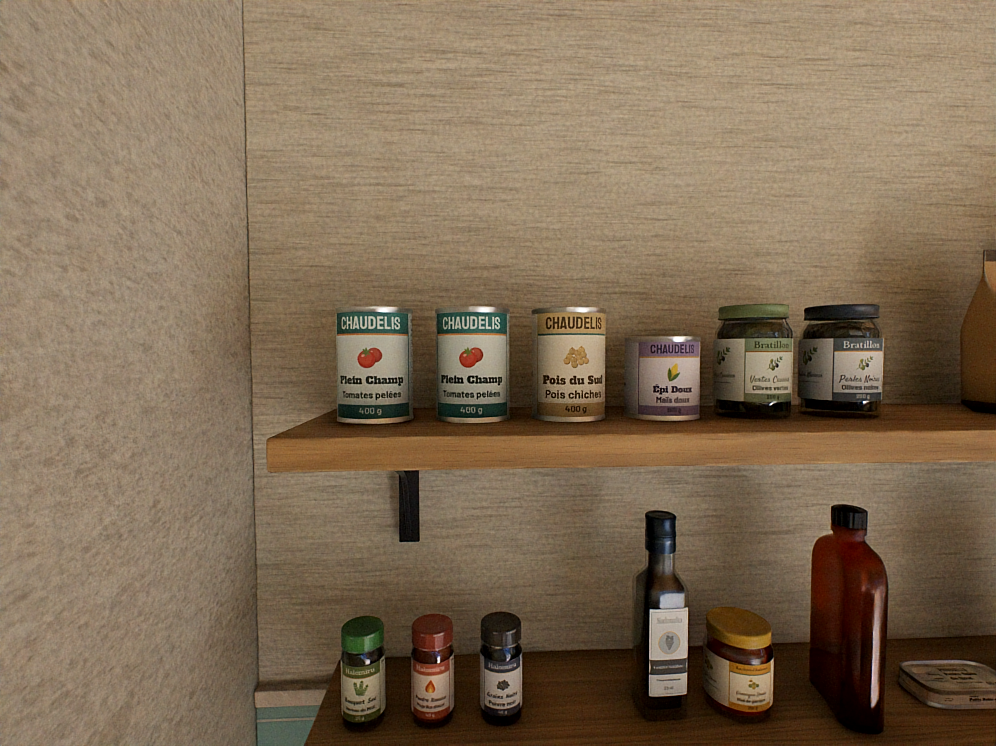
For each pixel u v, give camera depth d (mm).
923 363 662
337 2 600
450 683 520
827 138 641
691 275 639
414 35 607
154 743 422
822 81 638
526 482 639
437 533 635
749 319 563
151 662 419
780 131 637
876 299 654
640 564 652
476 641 644
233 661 566
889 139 646
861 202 647
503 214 622
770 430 435
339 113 606
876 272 653
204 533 505
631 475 646
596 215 629
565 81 620
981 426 455
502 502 638
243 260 598
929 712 535
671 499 650
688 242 637
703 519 654
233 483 569
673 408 494
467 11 609
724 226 639
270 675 631
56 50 324
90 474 352
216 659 528
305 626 631
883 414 544
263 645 629
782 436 426
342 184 610
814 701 552
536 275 628
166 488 441
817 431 430
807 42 634
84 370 347
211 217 522
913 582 674
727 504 655
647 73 625
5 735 286
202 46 506
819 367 522
